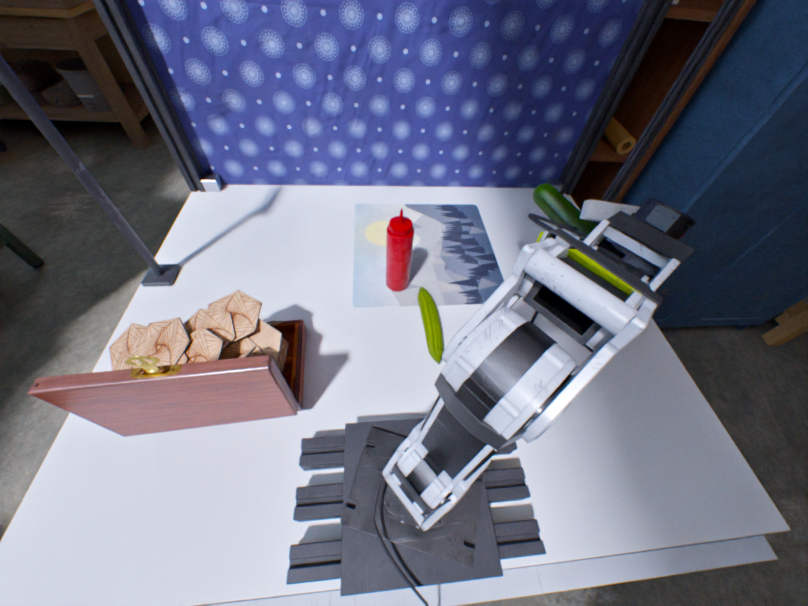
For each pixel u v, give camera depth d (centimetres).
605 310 18.0
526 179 102.9
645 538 48.1
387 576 39.9
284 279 74.4
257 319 50.8
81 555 42.4
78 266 161.0
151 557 42.9
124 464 49.3
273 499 48.0
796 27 69.9
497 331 20.0
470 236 88.2
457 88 80.5
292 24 68.0
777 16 73.3
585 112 87.8
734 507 51.4
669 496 51.8
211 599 40.8
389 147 90.8
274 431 53.9
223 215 86.7
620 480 52.8
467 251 84.3
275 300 70.5
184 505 46.7
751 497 52.5
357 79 77.0
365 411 57.0
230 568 42.8
